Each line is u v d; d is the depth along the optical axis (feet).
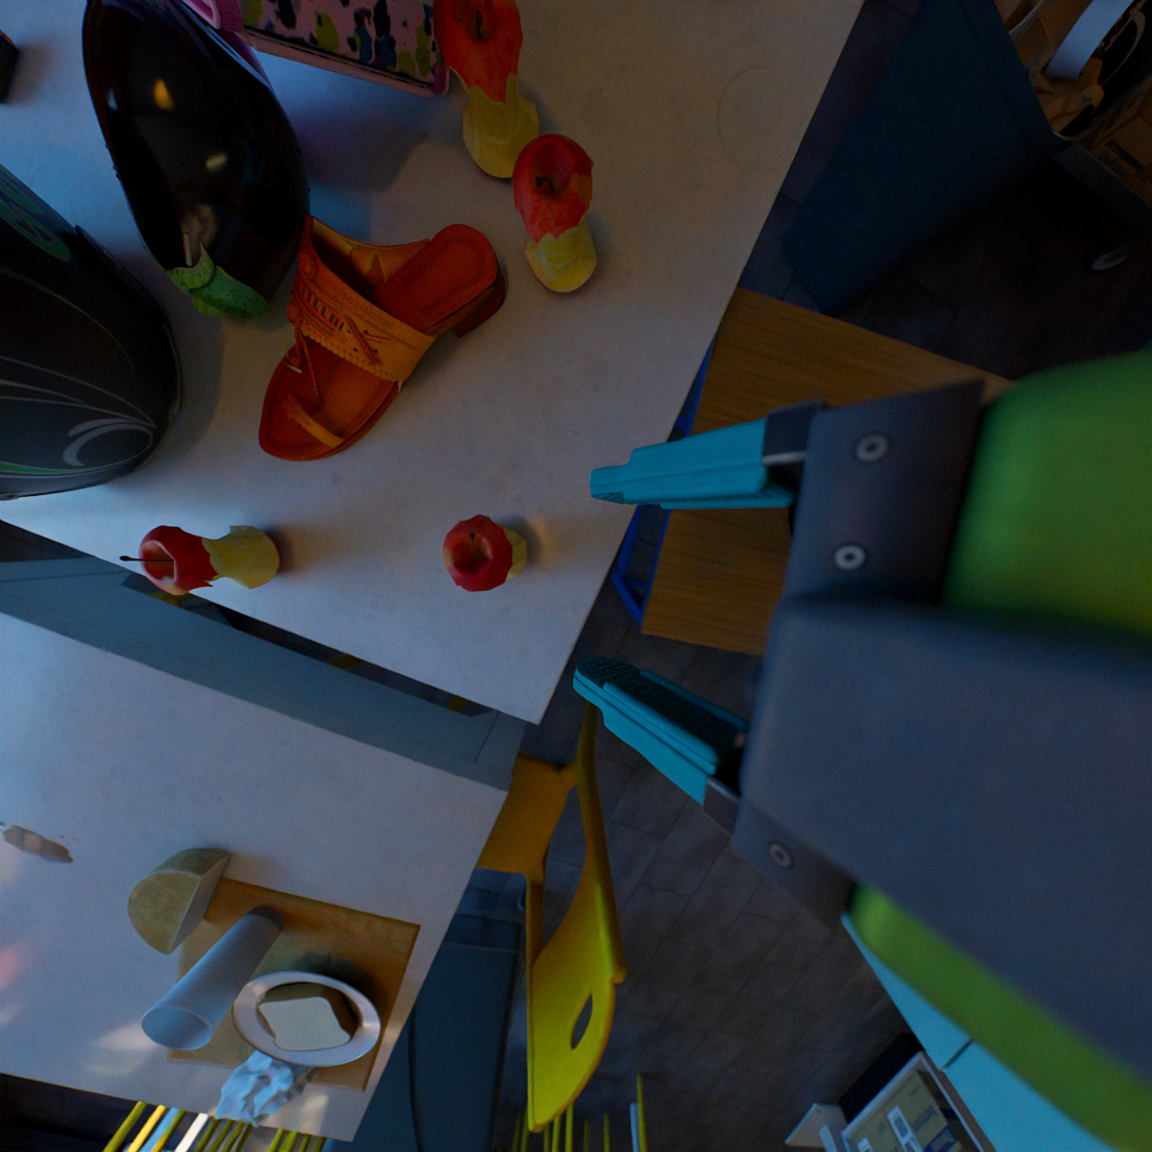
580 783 2.045
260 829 1.076
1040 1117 1.610
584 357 0.840
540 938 2.085
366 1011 1.203
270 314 0.781
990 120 1.580
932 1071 4.849
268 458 0.847
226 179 0.523
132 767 1.006
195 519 0.867
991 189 1.752
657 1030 5.014
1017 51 1.502
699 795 0.261
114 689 0.951
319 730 1.012
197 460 0.838
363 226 0.755
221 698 0.975
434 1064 2.675
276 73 0.686
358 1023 1.238
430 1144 2.306
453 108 0.717
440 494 0.890
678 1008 4.927
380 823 1.094
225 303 0.671
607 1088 5.269
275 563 0.859
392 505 0.889
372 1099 2.431
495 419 0.860
